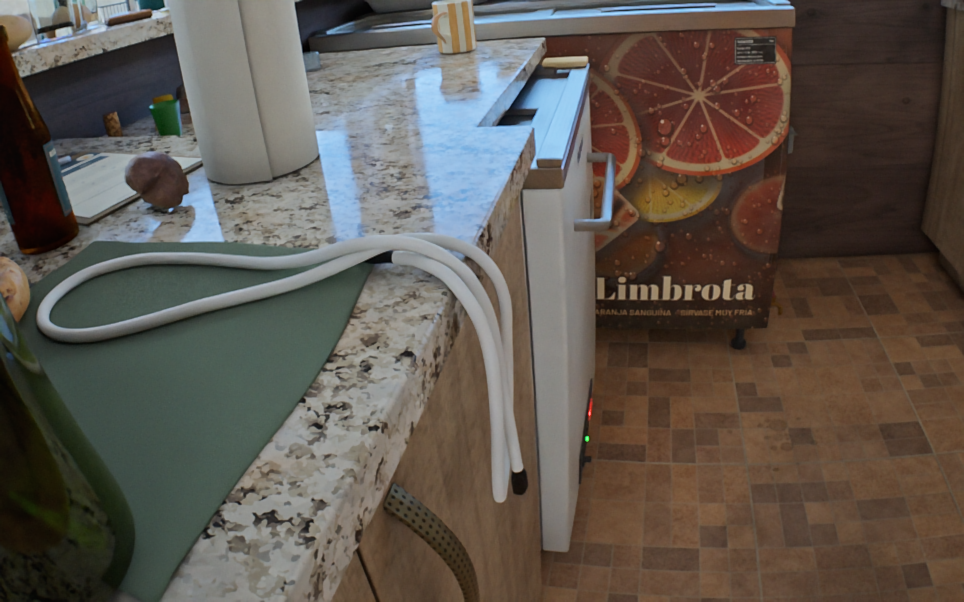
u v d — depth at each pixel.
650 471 1.139
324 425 0.221
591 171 1.200
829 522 0.897
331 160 0.545
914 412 1.089
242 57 0.475
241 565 0.156
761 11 1.161
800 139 1.719
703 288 1.402
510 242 0.557
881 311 1.470
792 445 1.112
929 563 0.733
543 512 0.885
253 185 0.503
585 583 0.903
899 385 1.184
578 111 0.899
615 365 1.504
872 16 1.536
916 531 0.807
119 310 0.315
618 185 1.384
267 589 0.148
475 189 0.441
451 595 0.360
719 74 1.236
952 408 1.058
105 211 0.470
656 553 0.937
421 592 0.305
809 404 1.215
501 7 1.615
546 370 0.783
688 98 1.273
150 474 0.194
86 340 0.280
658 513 1.028
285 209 0.444
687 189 1.338
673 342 1.553
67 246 0.412
